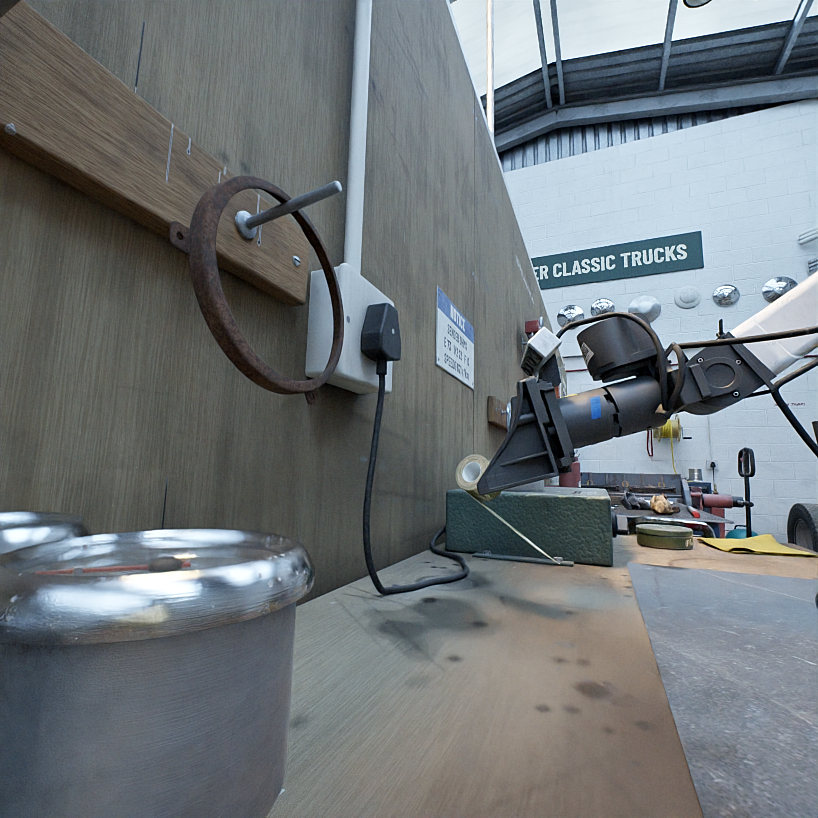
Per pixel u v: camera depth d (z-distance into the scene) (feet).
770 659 0.982
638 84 19.751
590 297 19.703
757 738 0.682
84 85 0.772
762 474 16.390
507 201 5.082
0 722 0.203
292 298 1.298
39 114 0.707
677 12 16.576
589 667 0.932
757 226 17.567
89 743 0.199
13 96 0.676
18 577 0.210
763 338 1.177
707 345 1.306
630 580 1.717
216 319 0.829
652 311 18.469
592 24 17.483
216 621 0.219
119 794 0.200
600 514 1.980
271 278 1.205
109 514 0.845
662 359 1.381
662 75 18.498
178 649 0.217
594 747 0.657
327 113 1.607
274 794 0.261
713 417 17.248
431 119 2.685
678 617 1.261
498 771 0.601
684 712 0.752
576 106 20.828
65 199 0.793
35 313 0.744
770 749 0.655
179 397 0.996
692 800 0.554
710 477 17.011
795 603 1.431
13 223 0.720
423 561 1.987
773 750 0.652
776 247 17.218
